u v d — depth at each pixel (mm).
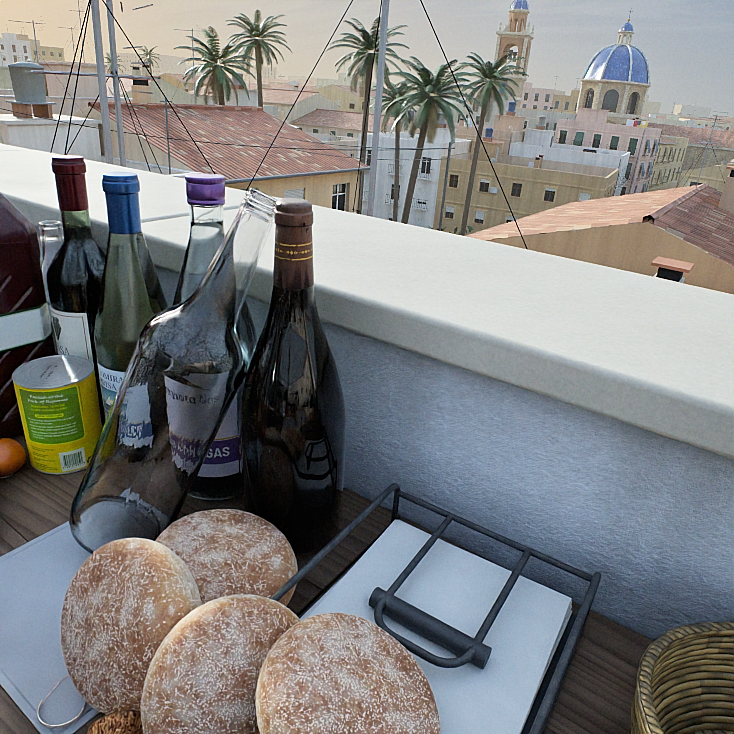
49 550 491
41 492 560
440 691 364
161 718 302
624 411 386
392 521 536
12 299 587
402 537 492
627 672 424
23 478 577
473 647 379
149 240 628
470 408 488
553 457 457
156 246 624
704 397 358
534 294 529
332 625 337
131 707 342
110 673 345
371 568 457
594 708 396
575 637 374
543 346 415
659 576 437
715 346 442
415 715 311
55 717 361
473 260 626
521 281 565
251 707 322
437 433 517
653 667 335
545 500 474
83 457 593
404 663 337
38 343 625
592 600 447
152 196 832
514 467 481
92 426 594
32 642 409
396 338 477
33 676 385
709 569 412
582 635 453
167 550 376
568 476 455
